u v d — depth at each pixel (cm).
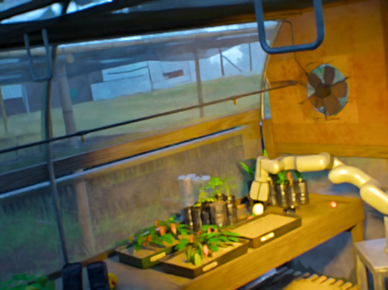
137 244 283.8
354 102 337.3
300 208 339.8
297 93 366.8
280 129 383.5
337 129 350.0
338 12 332.8
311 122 363.4
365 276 319.1
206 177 488.5
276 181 354.5
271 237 289.3
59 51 533.4
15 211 754.8
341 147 349.1
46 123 281.6
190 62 3475.7
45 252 585.0
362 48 326.1
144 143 331.2
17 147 230.6
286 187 338.0
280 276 370.6
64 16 153.7
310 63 354.6
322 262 459.9
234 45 1074.1
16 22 210.9
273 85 380.1
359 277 319.2
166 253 284.8
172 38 619.6
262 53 3758.2
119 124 262.2
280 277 369.7
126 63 1262.5
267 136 391.2
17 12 159.1
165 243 296.2
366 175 299.7
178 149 353.1
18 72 1102.7
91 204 685.5
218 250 275.3
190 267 254.4
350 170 300.5
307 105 362.9
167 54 979.2
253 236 287.4
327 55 344.3
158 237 293.0
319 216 320.2
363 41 324.8
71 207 687.0
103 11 140.1
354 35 328.2
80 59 889.4
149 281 262.5
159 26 266.0
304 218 319.5
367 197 291.1
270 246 277.1
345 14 329.7
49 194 786.9
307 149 368.6
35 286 218.4
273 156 390.9
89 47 554.1
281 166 322.5
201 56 1045.8
